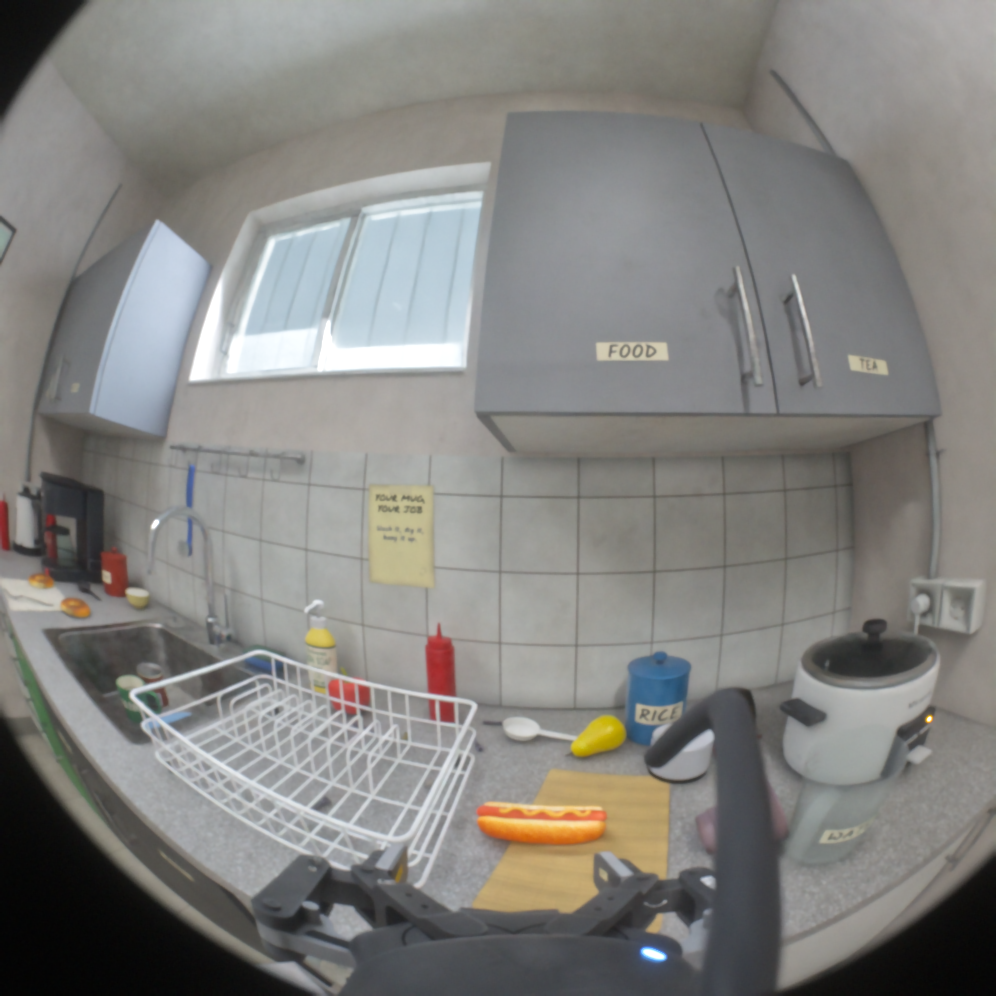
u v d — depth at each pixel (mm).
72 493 518
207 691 515
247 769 259
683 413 458
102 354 538
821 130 658
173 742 218
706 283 499
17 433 409
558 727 566
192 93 665
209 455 788
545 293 500
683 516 729
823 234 523
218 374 957
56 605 279
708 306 490
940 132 297
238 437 803
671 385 465
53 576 362
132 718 272
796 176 560
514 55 922
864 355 468
